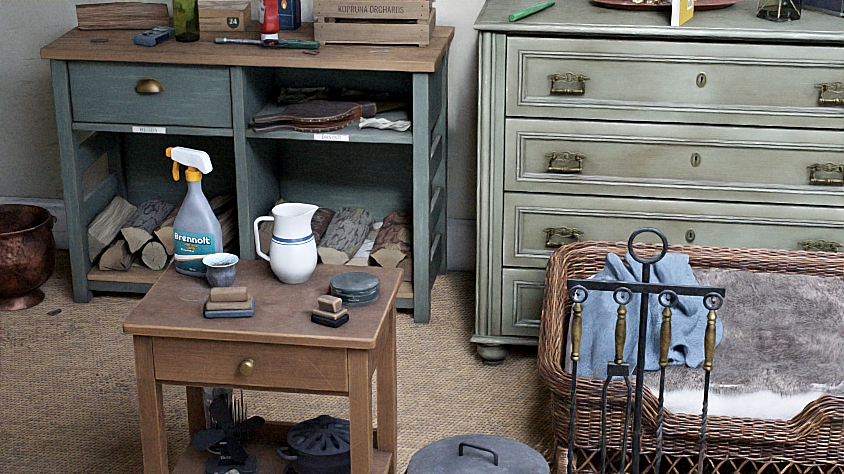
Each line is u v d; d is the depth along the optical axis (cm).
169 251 435.0
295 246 291.1
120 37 420.8
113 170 462.1
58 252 477.6
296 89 440.3
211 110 410.6
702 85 359.1
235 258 293.0
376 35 408.1
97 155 444.5
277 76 445.3
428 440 359.2
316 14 407.5
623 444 302.2
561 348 352.2
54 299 441.5
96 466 347.9
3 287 426.3
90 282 437.0
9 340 414.3
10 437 361.4
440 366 397.7
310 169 455.0
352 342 270.9
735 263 365.1
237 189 417.3
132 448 356.0
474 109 443.5
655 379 326.6
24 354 405.7
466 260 460.2
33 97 464.0
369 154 450.2
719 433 315.7
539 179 374.0
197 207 293.3
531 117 371.2
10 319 427.8
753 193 367.1
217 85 407.5
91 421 369.0
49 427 366.1
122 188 464.0
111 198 458.5
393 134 406.2
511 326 390.8
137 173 464.5
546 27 357.7
